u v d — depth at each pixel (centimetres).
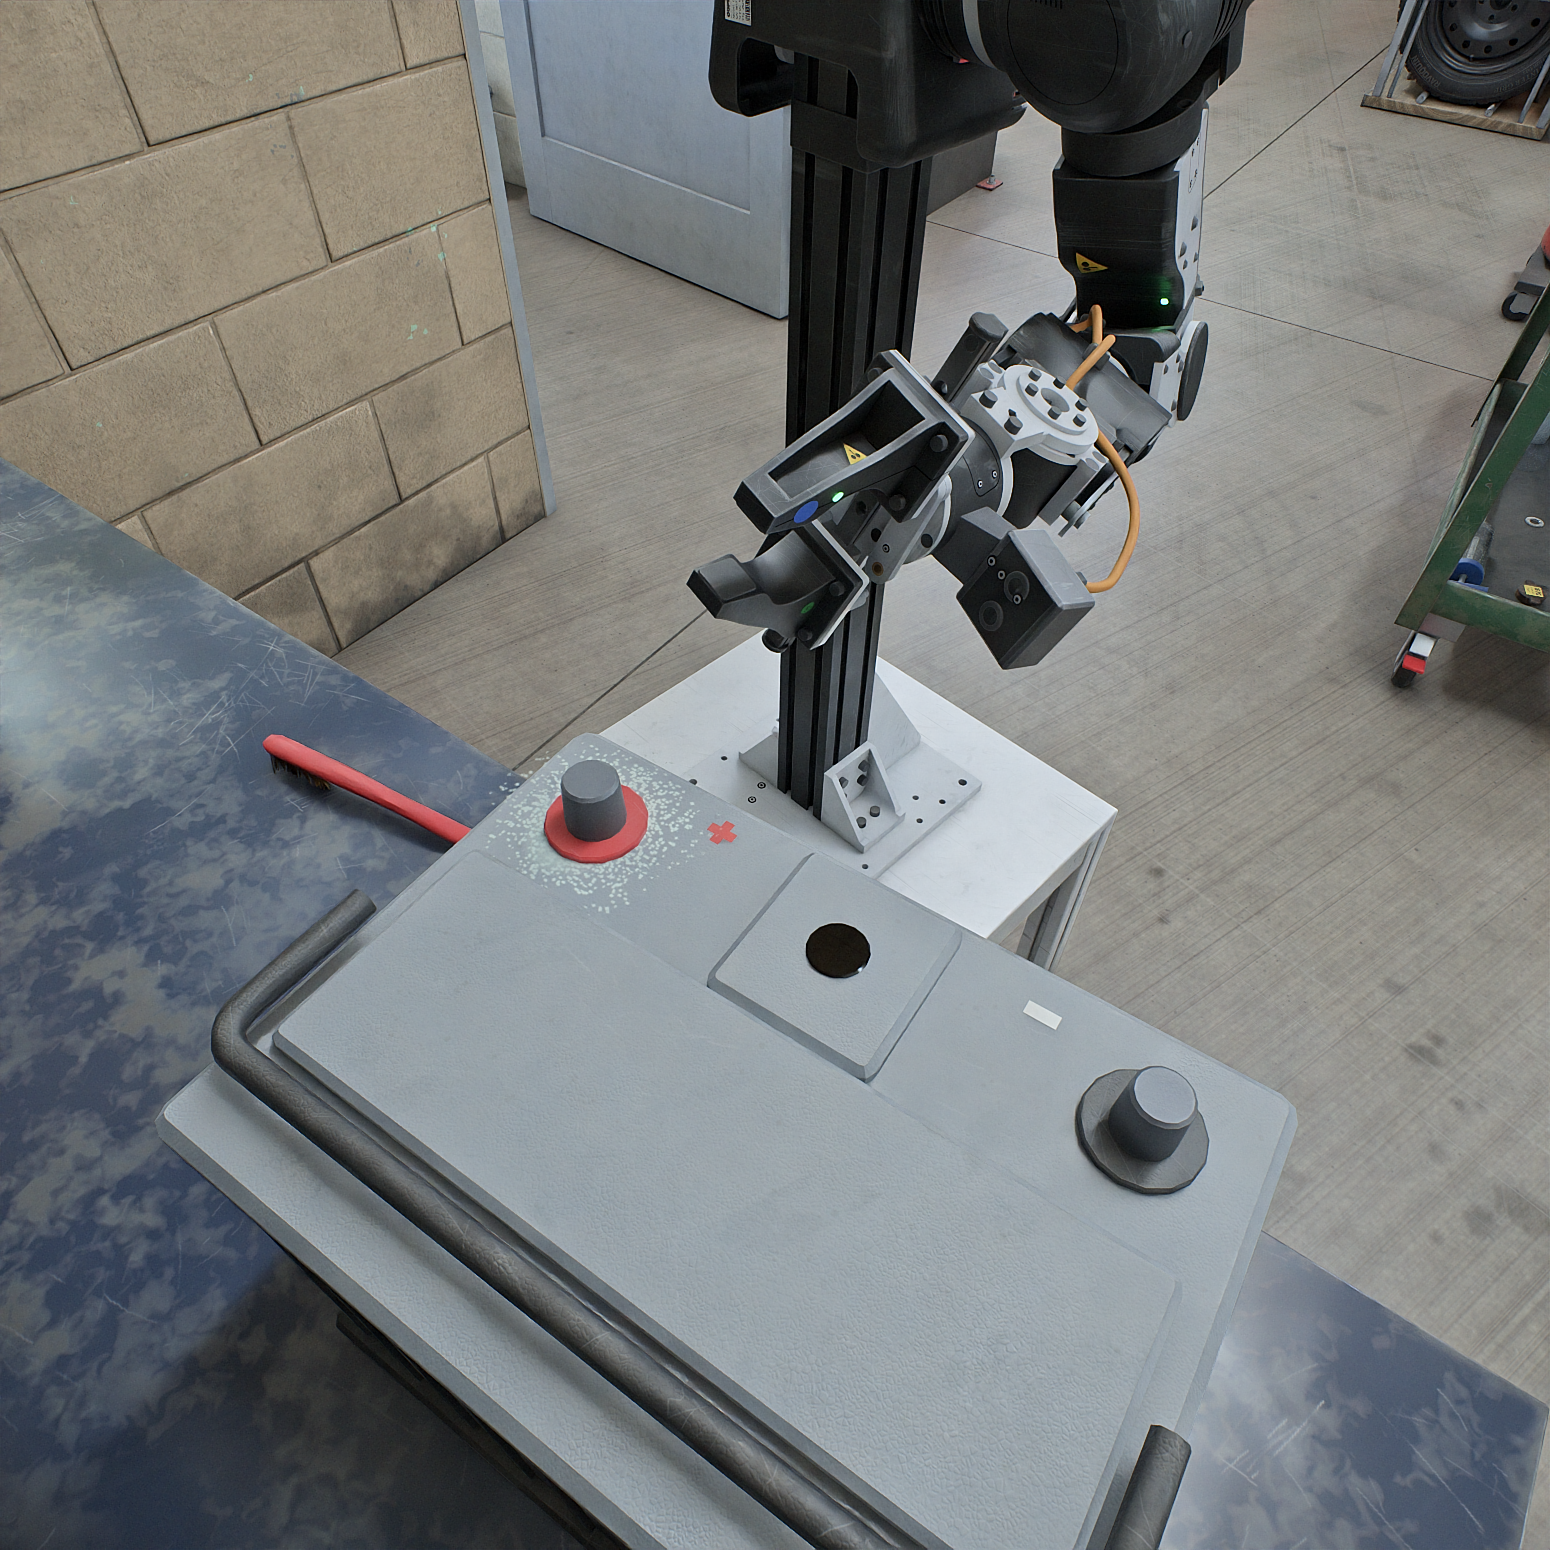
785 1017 27.7
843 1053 27.0
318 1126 24.6
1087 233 56.6
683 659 191.0
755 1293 23.2
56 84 119.7
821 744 96.2
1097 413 53.6
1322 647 196.0
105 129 125.5
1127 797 170.7
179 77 129.4
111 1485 35.3
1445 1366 38.4
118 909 50.6
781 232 263.0
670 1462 21.7
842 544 44.2
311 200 149.8
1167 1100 24.9
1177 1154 25.9
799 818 104.0
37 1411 36.7
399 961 28.6
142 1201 41.5
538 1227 24.0
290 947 27.9
